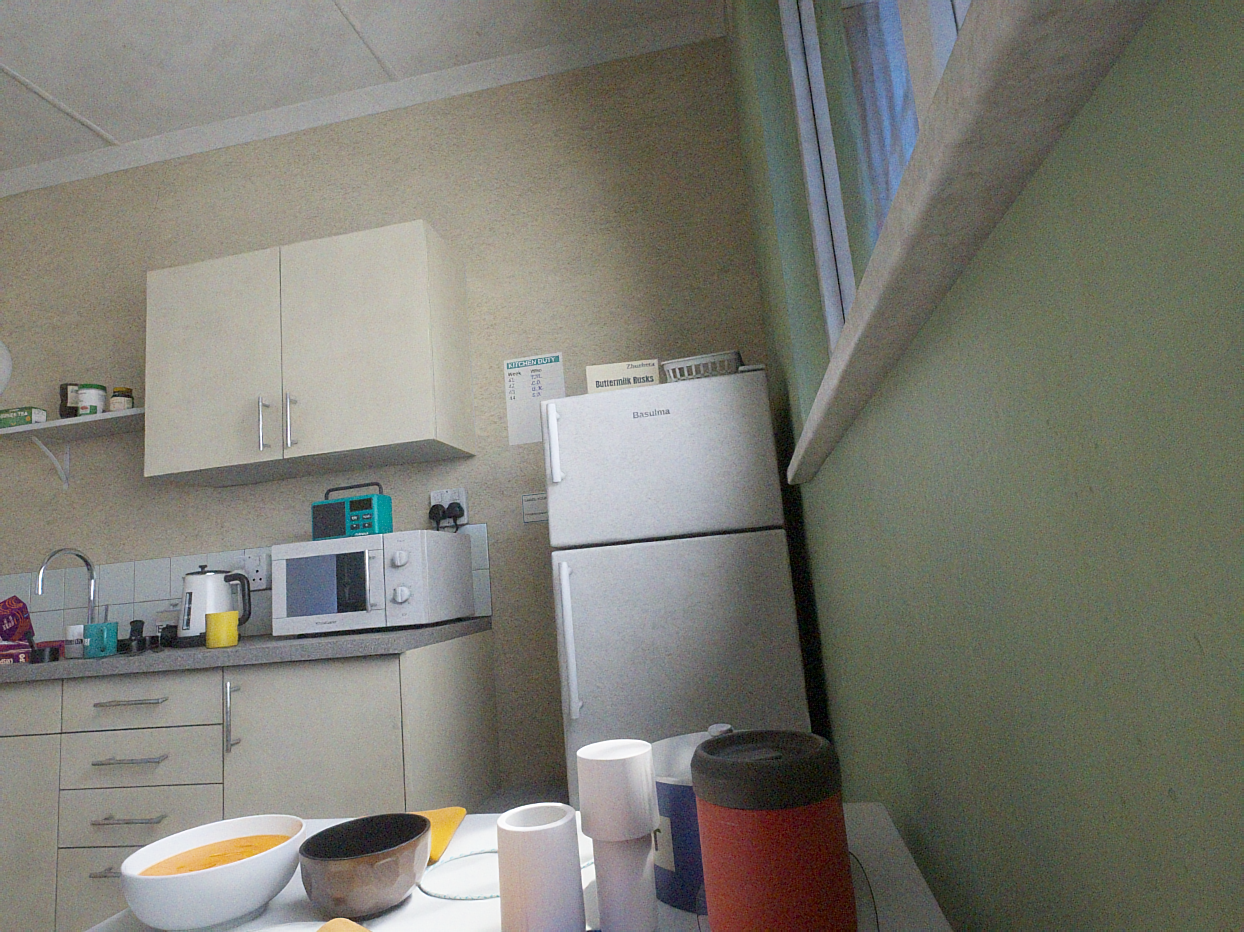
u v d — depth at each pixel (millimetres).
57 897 1797
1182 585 215
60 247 2848
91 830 1804
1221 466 191
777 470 1579
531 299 2418
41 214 2890
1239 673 194
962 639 456
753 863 351
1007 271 317
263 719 1754
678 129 2398
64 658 2066
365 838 692
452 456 2353
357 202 2605
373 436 2096
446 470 2392
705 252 2320
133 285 2751
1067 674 304
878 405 631
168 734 1799
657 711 1555
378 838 695
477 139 2544
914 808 687
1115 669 262
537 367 2377
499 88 2555
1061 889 340
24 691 1899
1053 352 282
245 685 1776
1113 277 233
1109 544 256
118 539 2607
